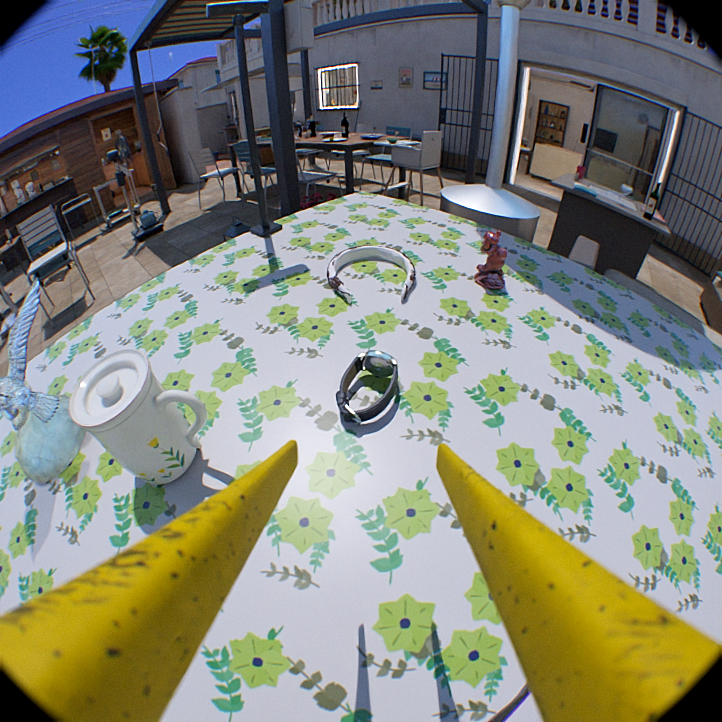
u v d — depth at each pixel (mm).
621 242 1722
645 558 182
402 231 674
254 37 2959
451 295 488
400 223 710
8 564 162
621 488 242
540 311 459
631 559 187
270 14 952
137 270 2463
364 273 539
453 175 4510
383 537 241
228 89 7122
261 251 623
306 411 338
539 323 437
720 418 273
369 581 214
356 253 564
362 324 440
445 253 595
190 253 2586
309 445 308
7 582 146
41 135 2839
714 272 1743
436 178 4275
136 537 226
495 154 897
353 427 322
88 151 3798
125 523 235
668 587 152
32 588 155
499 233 448
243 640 173
